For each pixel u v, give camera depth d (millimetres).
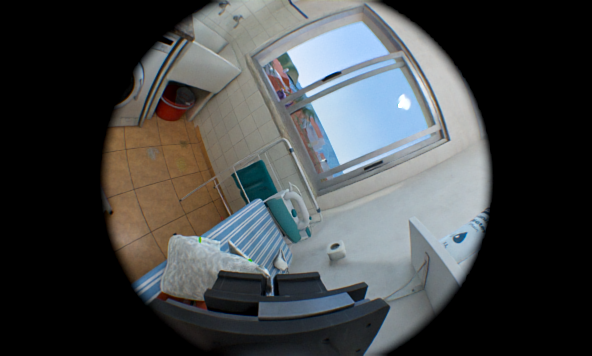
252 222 428
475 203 226
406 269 259
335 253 454
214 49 795
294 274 65
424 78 551
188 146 1074
